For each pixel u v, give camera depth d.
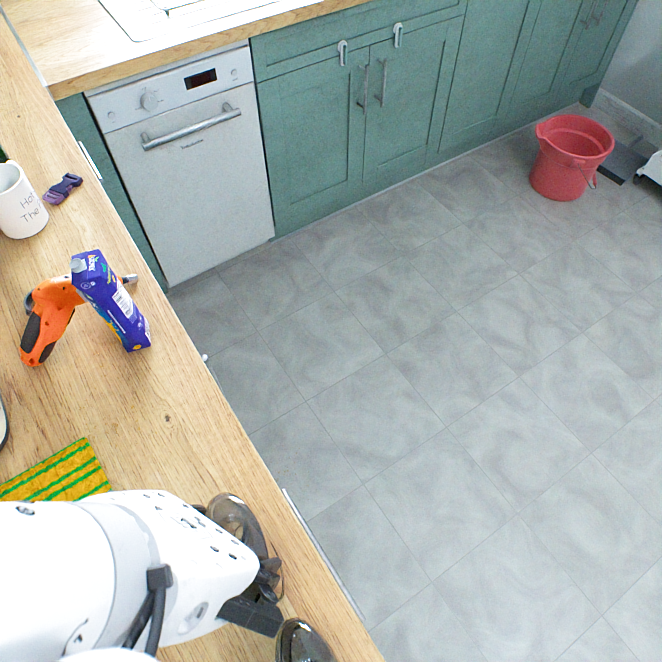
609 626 1.289
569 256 2.006
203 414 0.644
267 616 0.306
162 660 0.494
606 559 1.381
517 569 1.368
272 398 1.651
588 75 2.359
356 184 1.960
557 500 1.473
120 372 0.676
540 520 1.441
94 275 0.563
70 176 0.883
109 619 0.212
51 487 0.585
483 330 1.805
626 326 1.820
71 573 0.193
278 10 1.253
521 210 2.148
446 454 1.551
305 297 1.880
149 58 1.146
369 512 1.453
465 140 2.162
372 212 2.130
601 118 2.536
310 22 1.345
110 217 0.839
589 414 1.626
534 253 2.012
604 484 1.499
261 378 1.692
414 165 2.193
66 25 1.213
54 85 1.070
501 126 2.359
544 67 2.115
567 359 1.741
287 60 1.391
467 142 2.295
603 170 2.299
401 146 1.960
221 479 0.598
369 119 1.743
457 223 2.100
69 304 0.650
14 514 0.190
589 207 2.165
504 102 2.122
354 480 1.504
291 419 1.611
